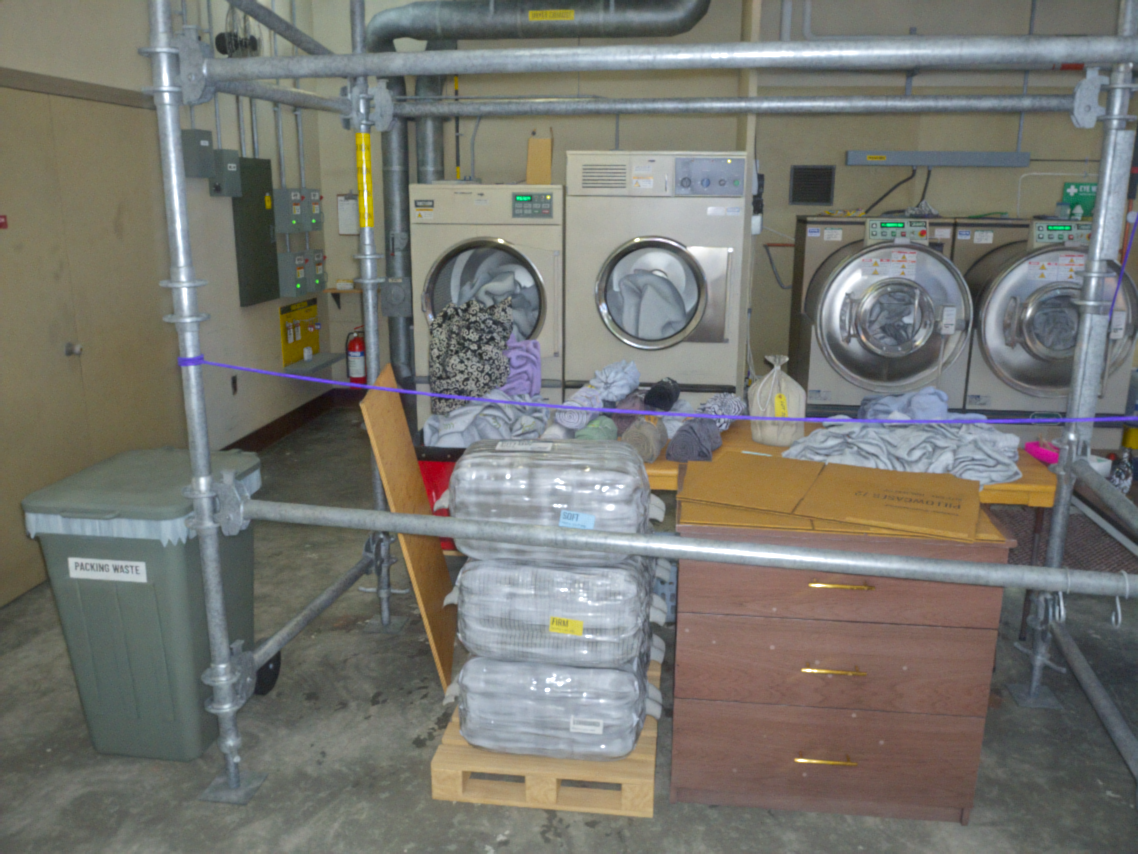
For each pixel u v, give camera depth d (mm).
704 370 5399
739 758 2543
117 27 4447
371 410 2998
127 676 2703
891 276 5044
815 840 2479
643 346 5361
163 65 2164
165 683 2693
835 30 6346
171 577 2595
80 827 2498
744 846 2456
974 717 2430
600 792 2655
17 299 3838
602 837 2489
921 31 6281
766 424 3485
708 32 6449
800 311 5751
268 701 3145
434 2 6103
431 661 3429
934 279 5027
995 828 2523
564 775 2569
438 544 3751
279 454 6128
